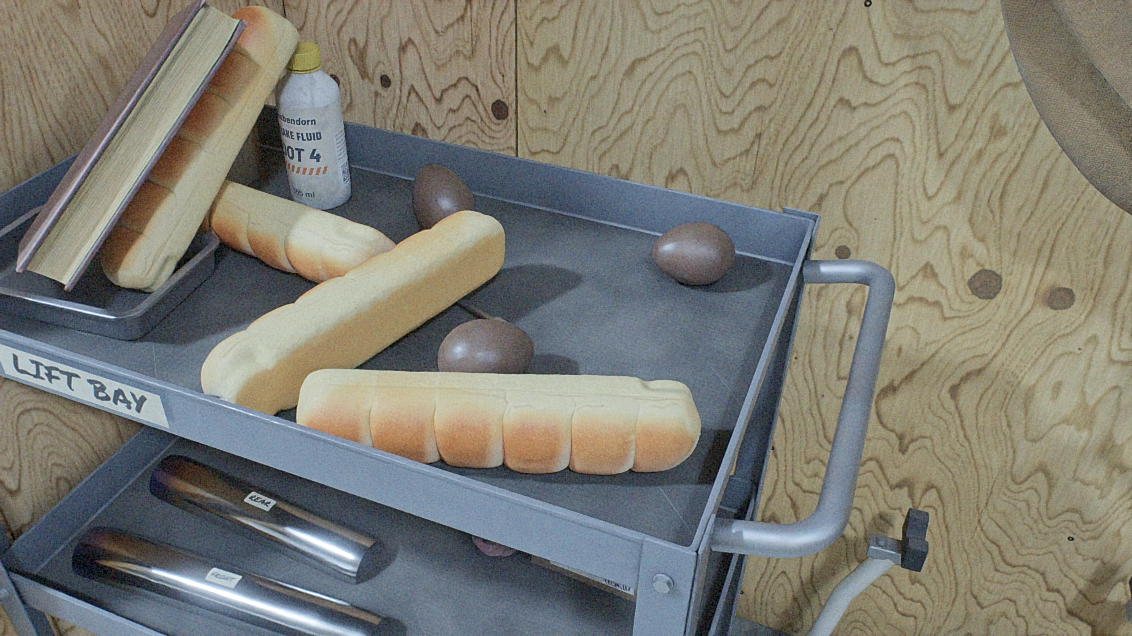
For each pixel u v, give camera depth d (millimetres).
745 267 921
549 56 1156
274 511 1079
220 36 754
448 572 1057
